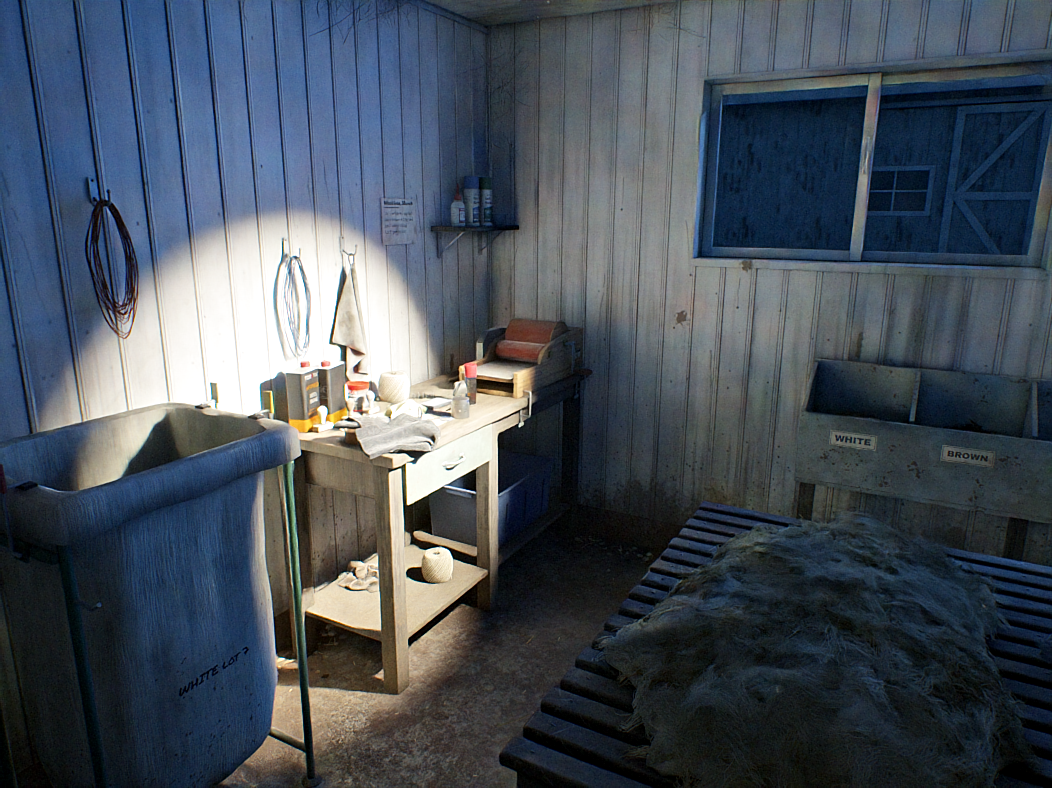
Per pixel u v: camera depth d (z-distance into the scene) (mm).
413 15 2734
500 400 2710
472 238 3265
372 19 2533
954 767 794
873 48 2505
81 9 1701
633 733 957
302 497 2378
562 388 3027
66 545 1286
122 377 1903
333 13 2386
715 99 2883
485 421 2509
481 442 2530
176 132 1952
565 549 3303
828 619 1027
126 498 1341
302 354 2450
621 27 2896
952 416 2606
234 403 2228
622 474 3315
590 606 2827
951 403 2599
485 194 3091
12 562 1475
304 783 1938
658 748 906
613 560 3201
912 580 1187
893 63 2480
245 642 1683
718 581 1205
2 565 1491
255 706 1739
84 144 1748
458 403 2454
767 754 842
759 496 3031
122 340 1886
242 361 2230
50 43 1656
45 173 1678
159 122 1907
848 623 1027
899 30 2458
